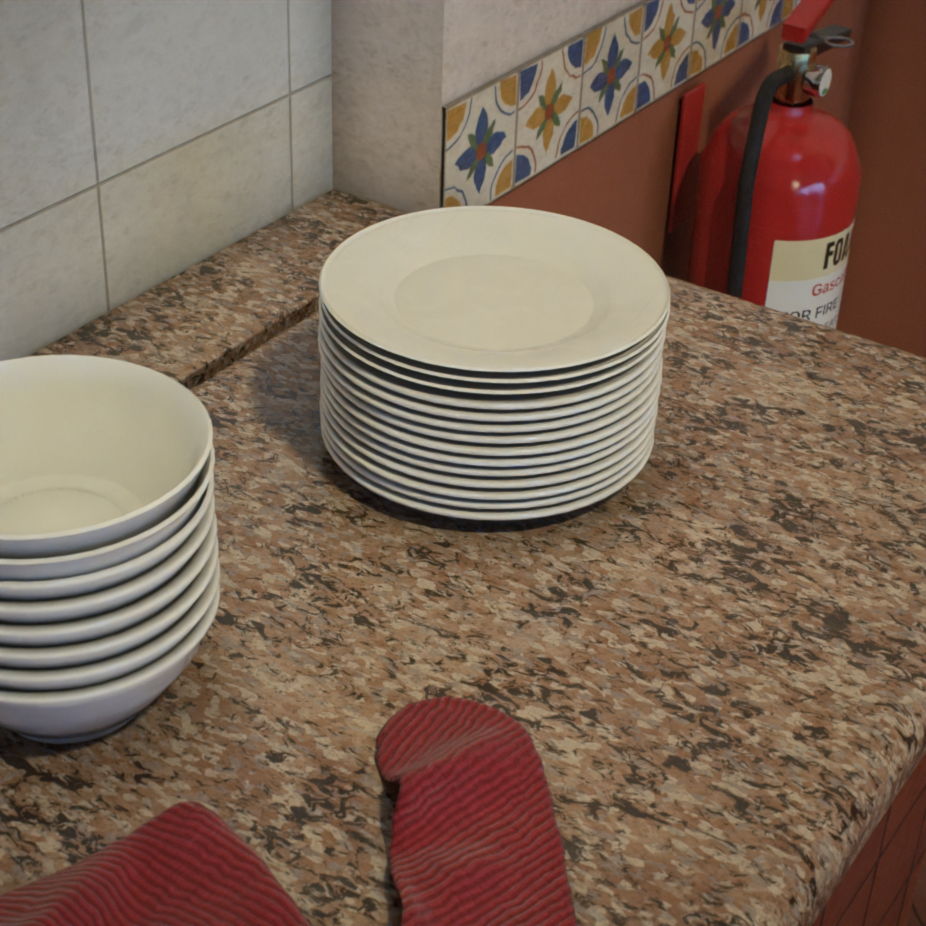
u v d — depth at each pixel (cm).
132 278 119.1
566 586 93.5
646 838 78.1
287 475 101.6
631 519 98.9
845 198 155.1
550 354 93.0
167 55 114.6
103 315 117.0
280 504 99.1
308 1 125.3
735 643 89.8
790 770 82.0
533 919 73.1
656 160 160.4
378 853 76.8
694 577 94.5
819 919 105.3
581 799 80.0
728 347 115.9
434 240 104.5
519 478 95.1
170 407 81.3
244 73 121.9
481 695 85.8
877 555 96.7
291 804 79.2
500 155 134.9
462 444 93.8
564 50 138.0
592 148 148.6
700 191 159.5
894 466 104.3
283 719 84.0
